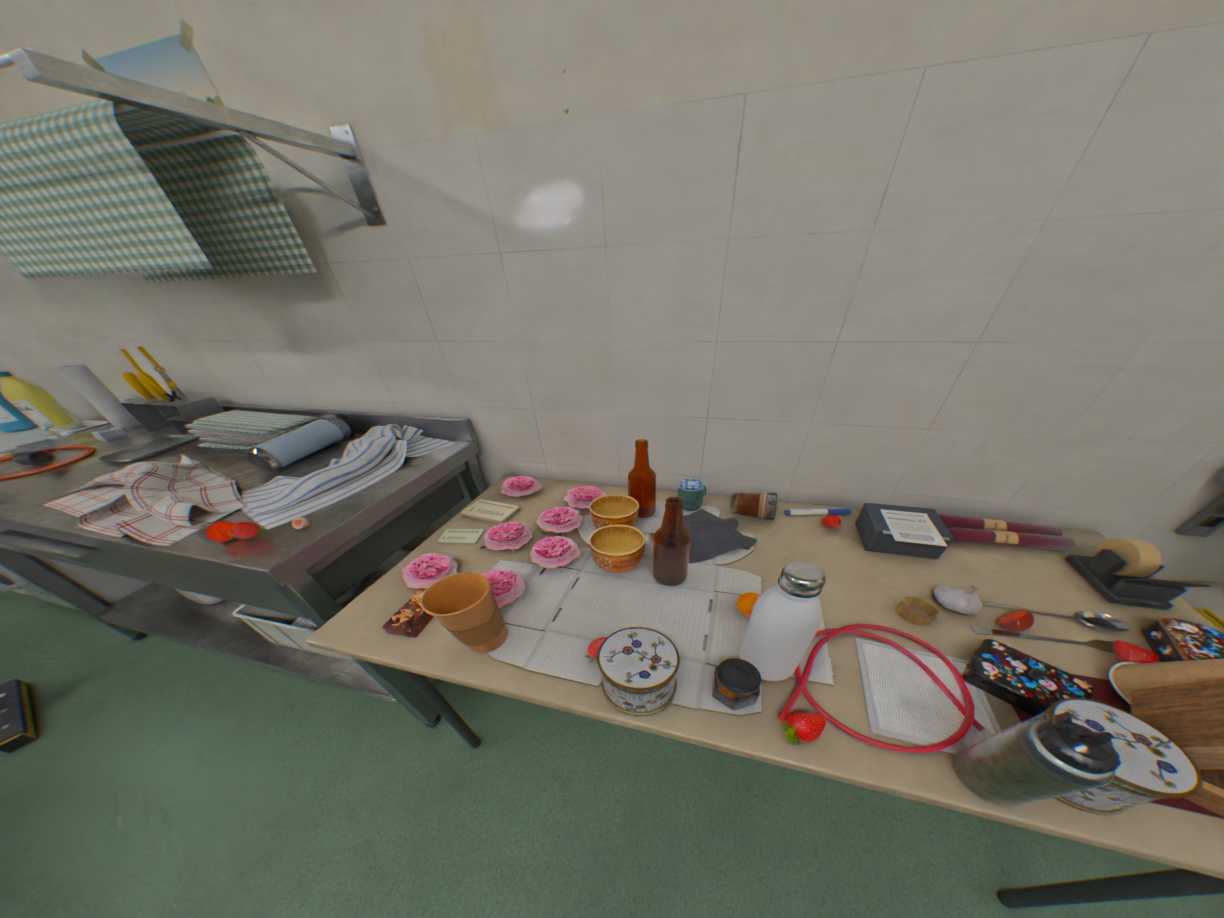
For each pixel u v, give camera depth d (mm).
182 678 1326
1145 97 458
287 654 1192
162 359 1215
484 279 796
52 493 901
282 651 1203
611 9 517
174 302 1048
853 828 906
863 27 476
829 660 574
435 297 849
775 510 930
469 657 607
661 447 958
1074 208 529
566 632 638
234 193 717
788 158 568
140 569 836
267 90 676
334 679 1111
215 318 1049
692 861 867
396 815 963
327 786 1025
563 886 840
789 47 501
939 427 761
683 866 860
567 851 890
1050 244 558
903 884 822
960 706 503
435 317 881
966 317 637
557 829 926
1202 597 856
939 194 553
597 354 841
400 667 607
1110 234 537
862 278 638
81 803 1013
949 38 466
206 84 692
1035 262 574
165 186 744
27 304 1205
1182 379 620
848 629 610
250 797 1010
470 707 1196
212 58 665
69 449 1151
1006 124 497
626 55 541
